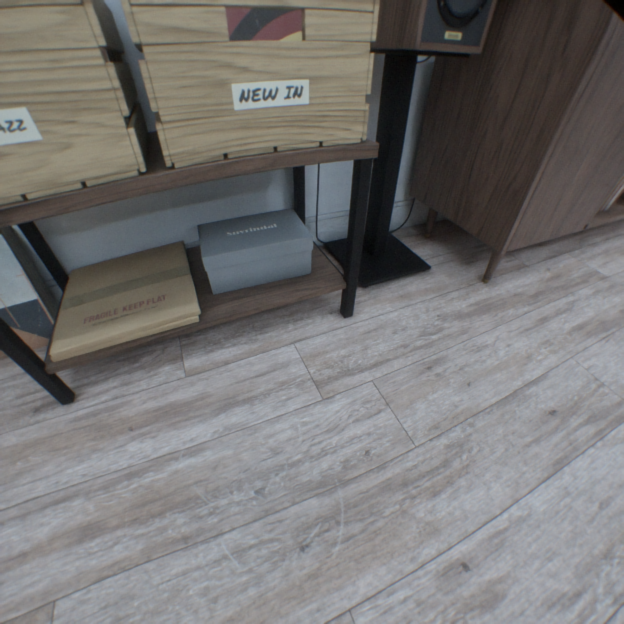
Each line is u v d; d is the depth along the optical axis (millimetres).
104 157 381
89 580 417
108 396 661
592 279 969
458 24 510
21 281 672
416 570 427
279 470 550
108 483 523
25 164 348
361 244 679
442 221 1257
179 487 524
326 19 369
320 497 514
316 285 751
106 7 423
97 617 387
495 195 731
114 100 344
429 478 530
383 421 618
